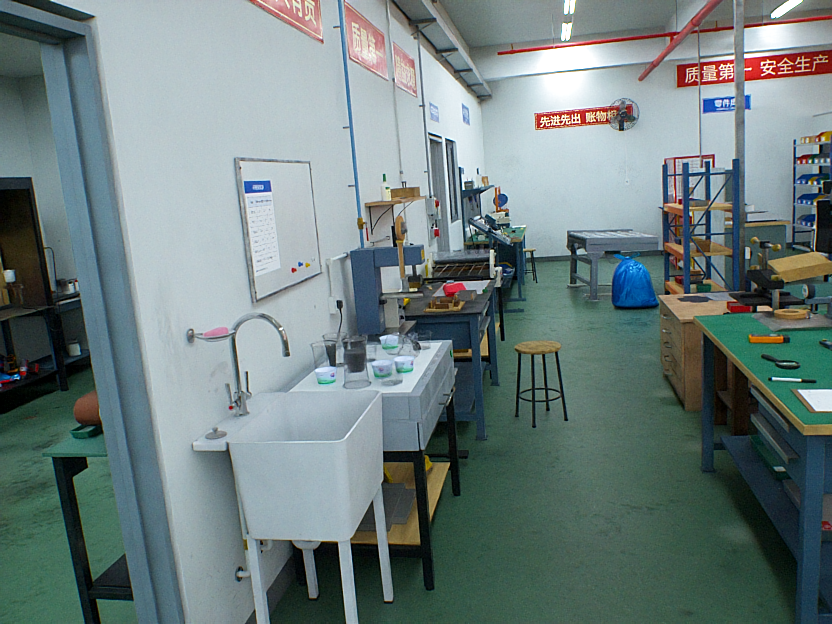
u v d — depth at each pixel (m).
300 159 3.228
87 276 1.866
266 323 2.765
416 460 2.634
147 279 1.962
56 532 3.488
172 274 2.094
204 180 2.315
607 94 11.992
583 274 10.805
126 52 1.905
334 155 3.747
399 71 5.507
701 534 2.975
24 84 6.848
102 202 1.815
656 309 7.729
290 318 3.019
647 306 7.802
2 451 4.778
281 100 3.025
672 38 8.772
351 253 3.739
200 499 2.194
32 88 6.841
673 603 2.520
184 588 2.077
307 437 2.625
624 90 11.927
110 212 1.816
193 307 2.208
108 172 1.806
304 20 3.344
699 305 4.736
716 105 11.693
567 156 12.318
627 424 4.337
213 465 2.288
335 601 2.714
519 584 2.726
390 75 5.207
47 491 4.020
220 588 2.291
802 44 9.988
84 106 1.772
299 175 3.164
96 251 1.843
